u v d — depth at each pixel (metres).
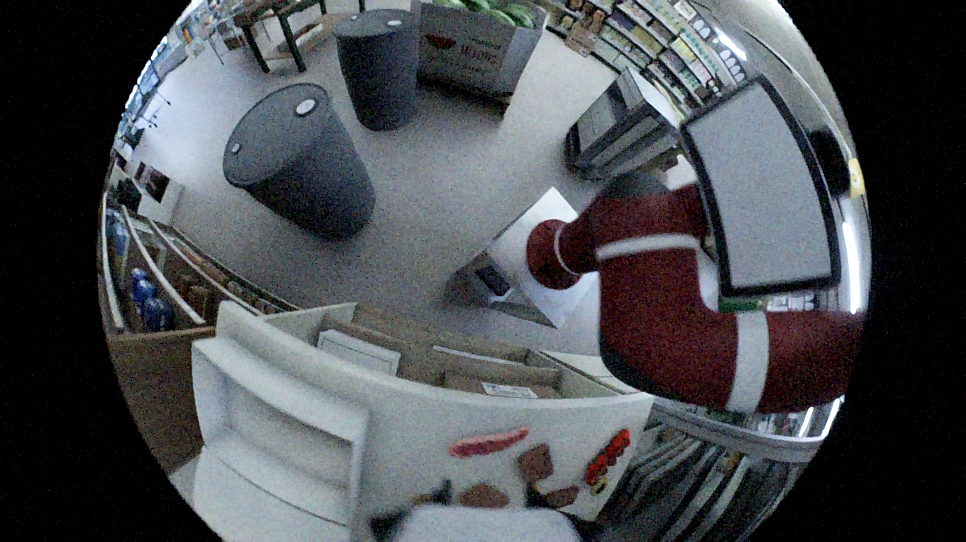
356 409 0.207
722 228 0.144
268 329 0.209
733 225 0.129
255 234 0.863
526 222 0.540
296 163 0.420
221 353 0.128
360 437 0.173
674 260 0.152
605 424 0.319
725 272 0.139
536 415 0.287
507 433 0.264
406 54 0.738
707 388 0.096
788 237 0.063
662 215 0.163
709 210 0.159
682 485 0.333
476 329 1.165
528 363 1.040
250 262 0.829
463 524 0.054
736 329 0.094
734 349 0.086
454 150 1.328
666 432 0.457
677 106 1.372
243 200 0.849
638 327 0.167
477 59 1.067
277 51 0.830
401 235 1.143
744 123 0.089
